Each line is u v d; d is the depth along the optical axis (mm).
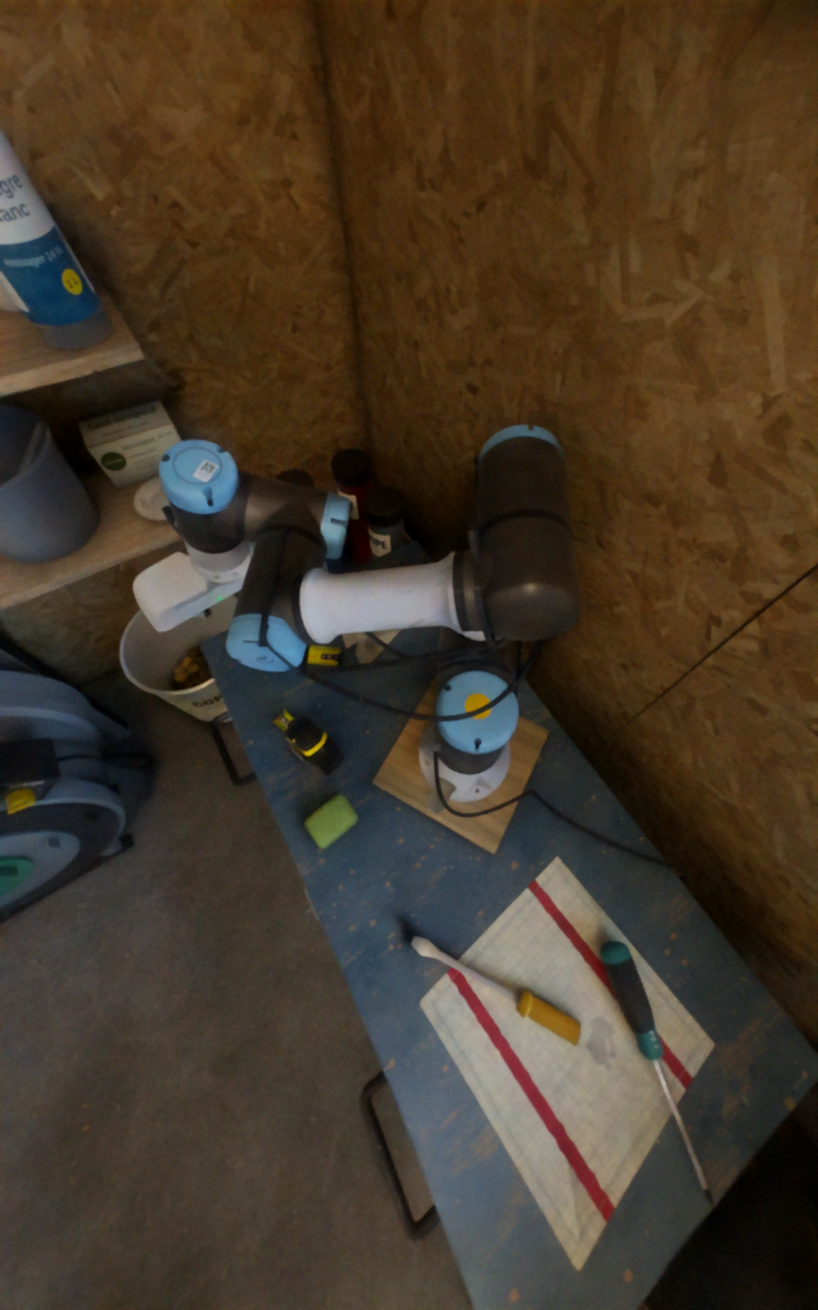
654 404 475
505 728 499
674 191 380
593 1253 475
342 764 690
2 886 901
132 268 738
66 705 960
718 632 539
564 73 415
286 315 900
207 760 1255
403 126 605
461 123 527
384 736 712
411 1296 840
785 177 325
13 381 570
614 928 595
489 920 598
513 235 531
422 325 768
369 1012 552
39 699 911
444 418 846
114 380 832
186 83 642
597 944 587
